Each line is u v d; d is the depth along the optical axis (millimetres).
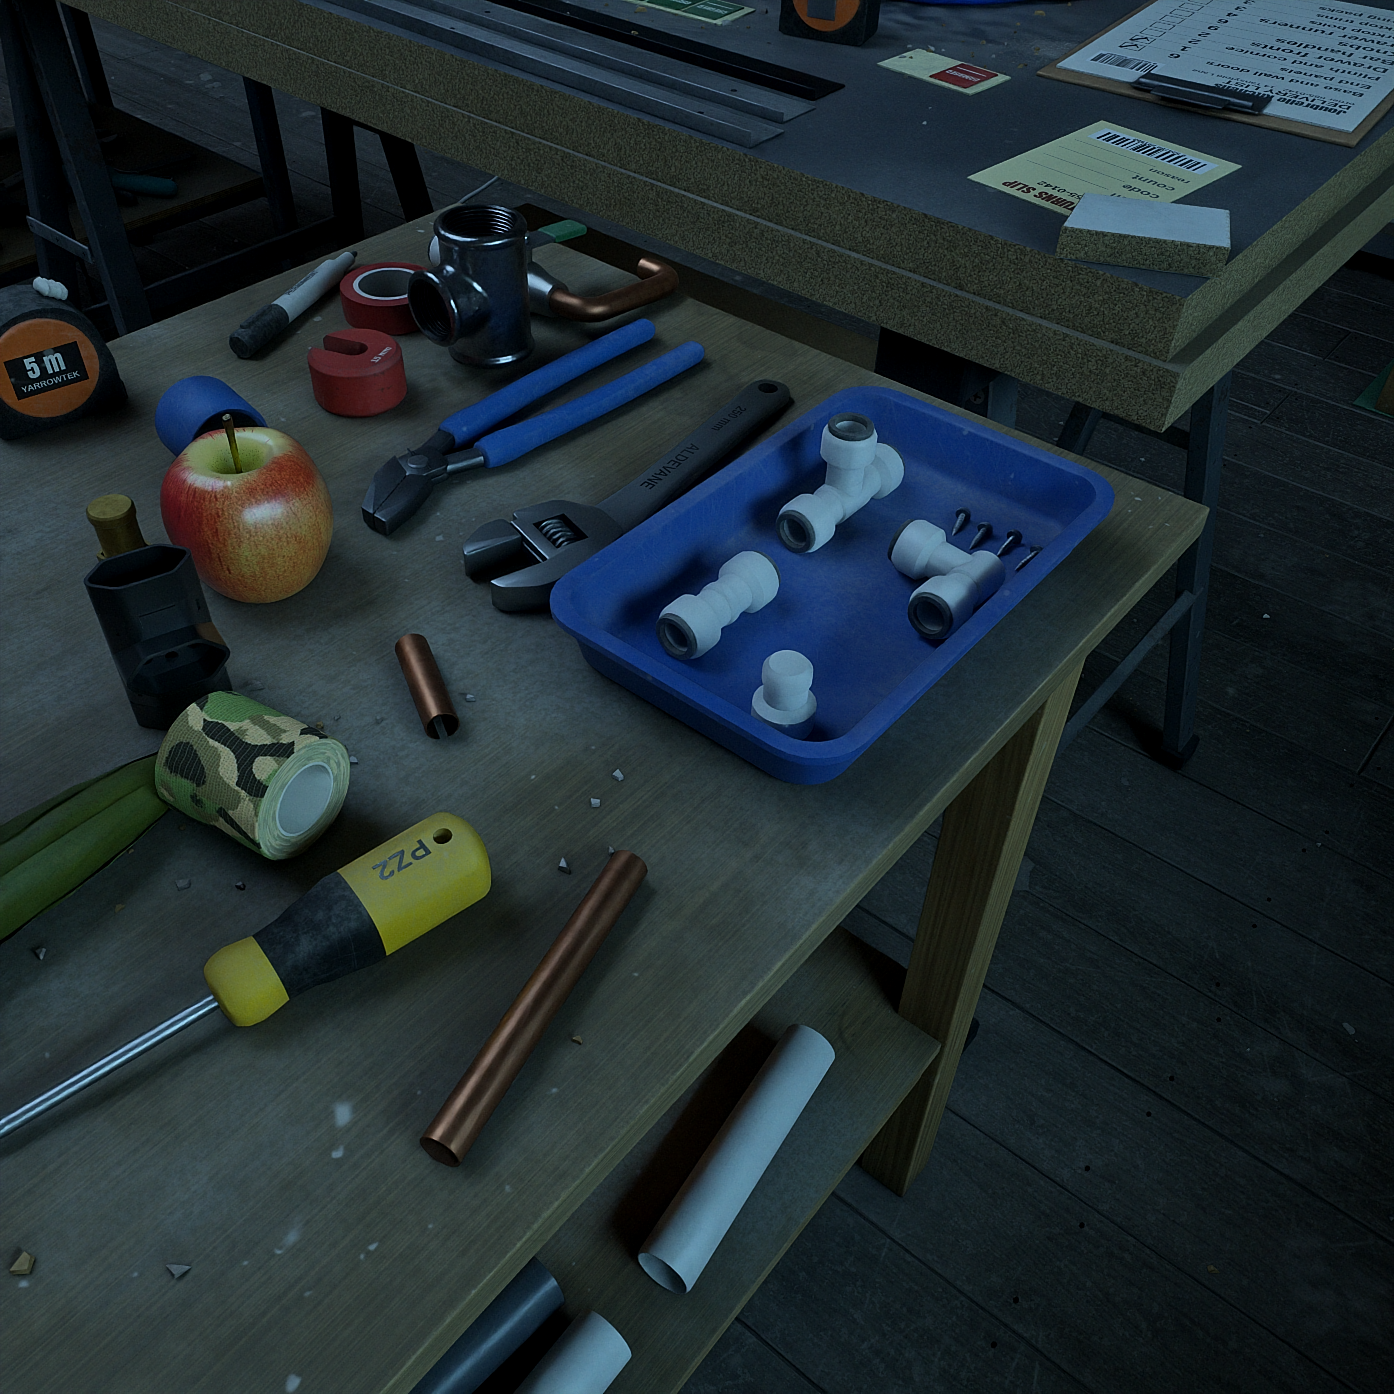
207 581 593
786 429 672
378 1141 419
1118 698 1646
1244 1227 1152
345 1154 415
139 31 1185
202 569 584
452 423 705
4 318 670
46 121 1561
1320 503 1973
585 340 806
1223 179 819
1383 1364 1074
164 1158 413
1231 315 769
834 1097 953
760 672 581
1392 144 914
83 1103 426
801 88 903
